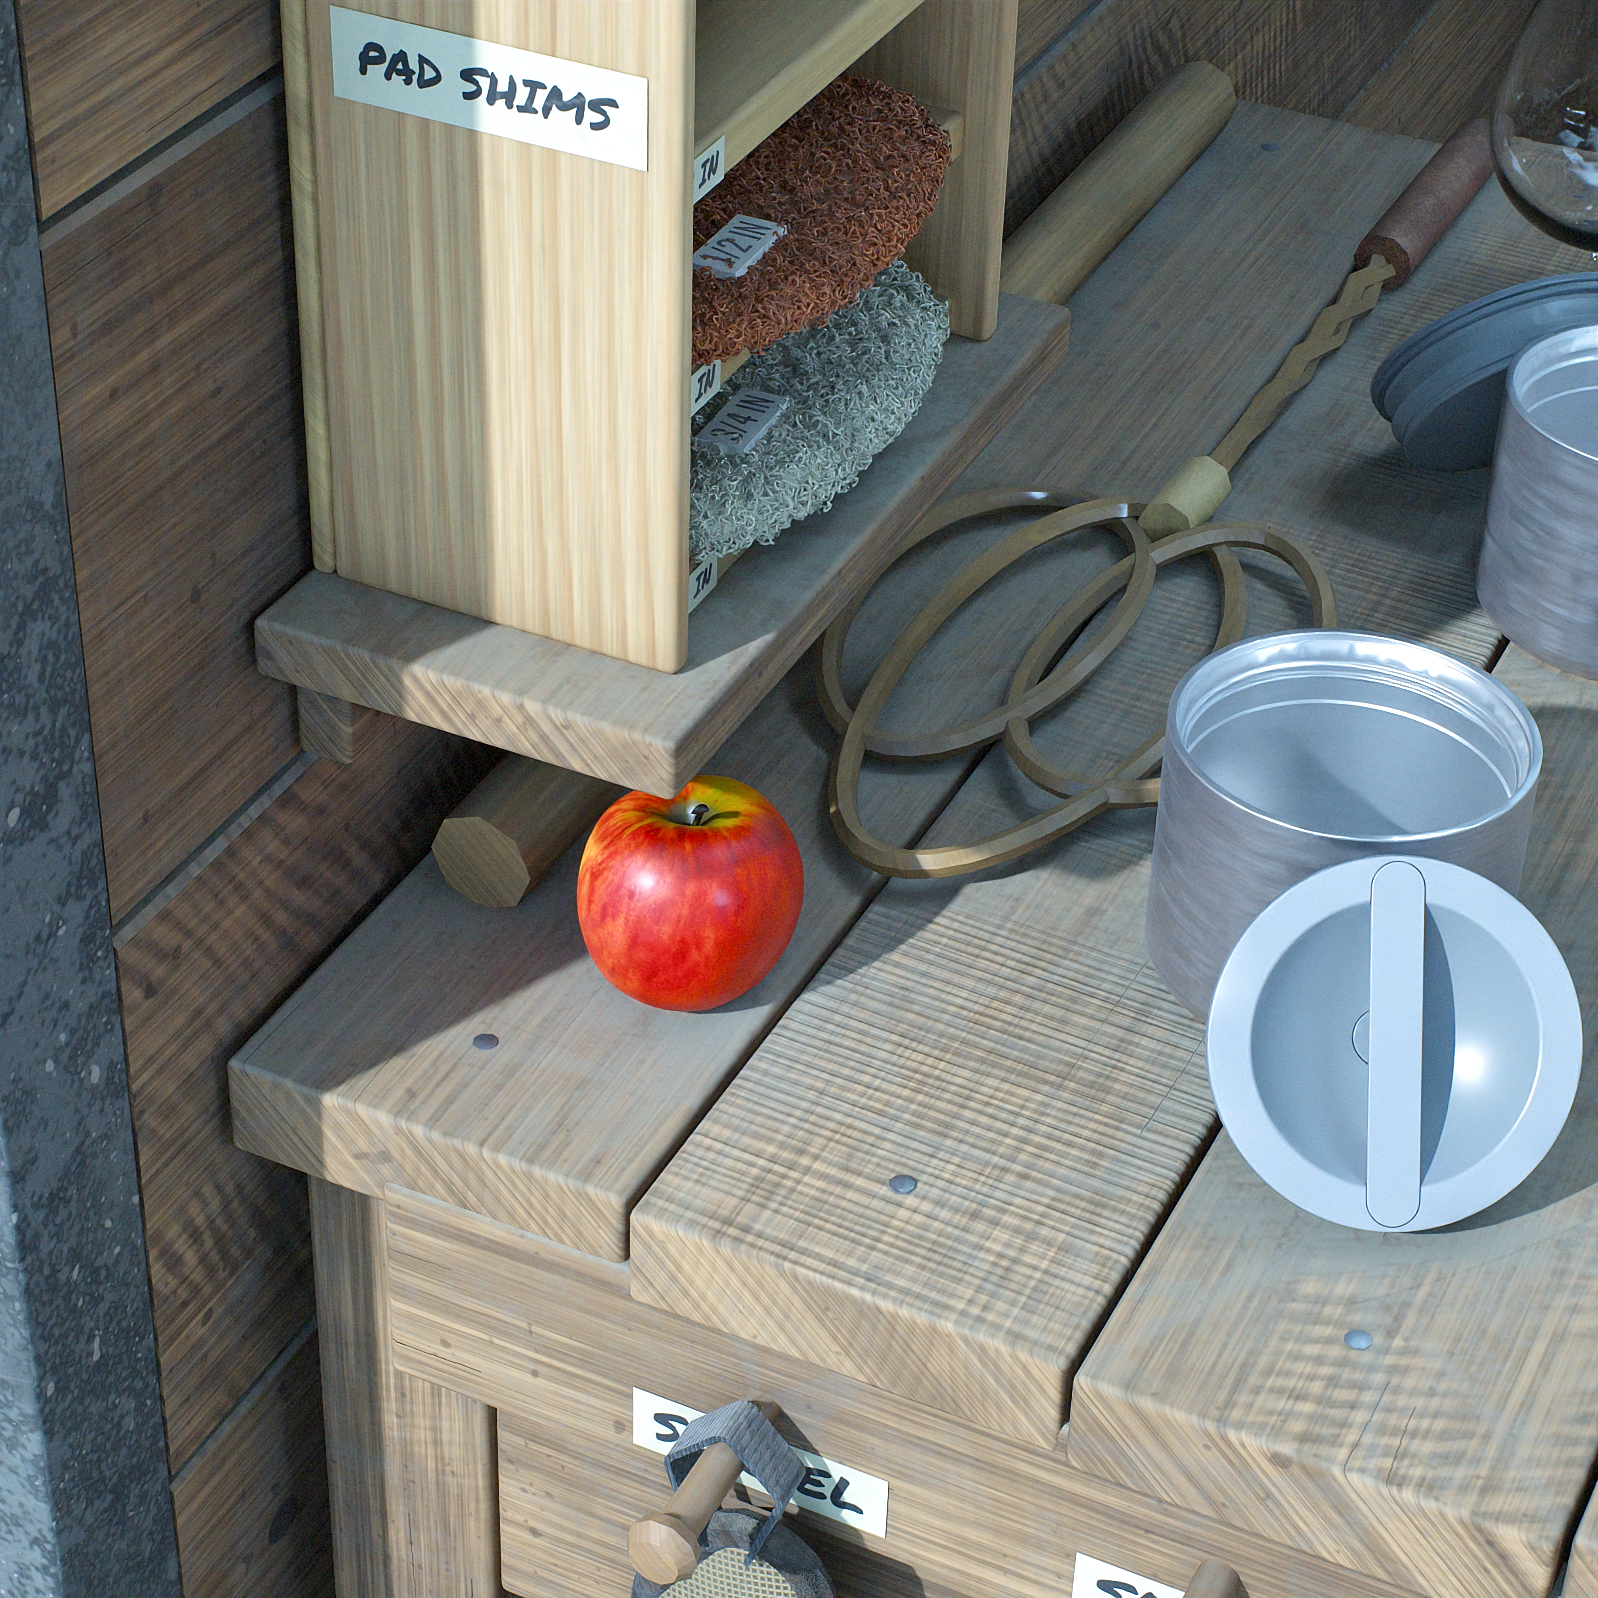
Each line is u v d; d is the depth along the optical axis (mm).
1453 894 1032
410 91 957
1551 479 1254
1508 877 1090
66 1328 1065
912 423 1148
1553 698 1281
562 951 1148
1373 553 1359
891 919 1167
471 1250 1091
